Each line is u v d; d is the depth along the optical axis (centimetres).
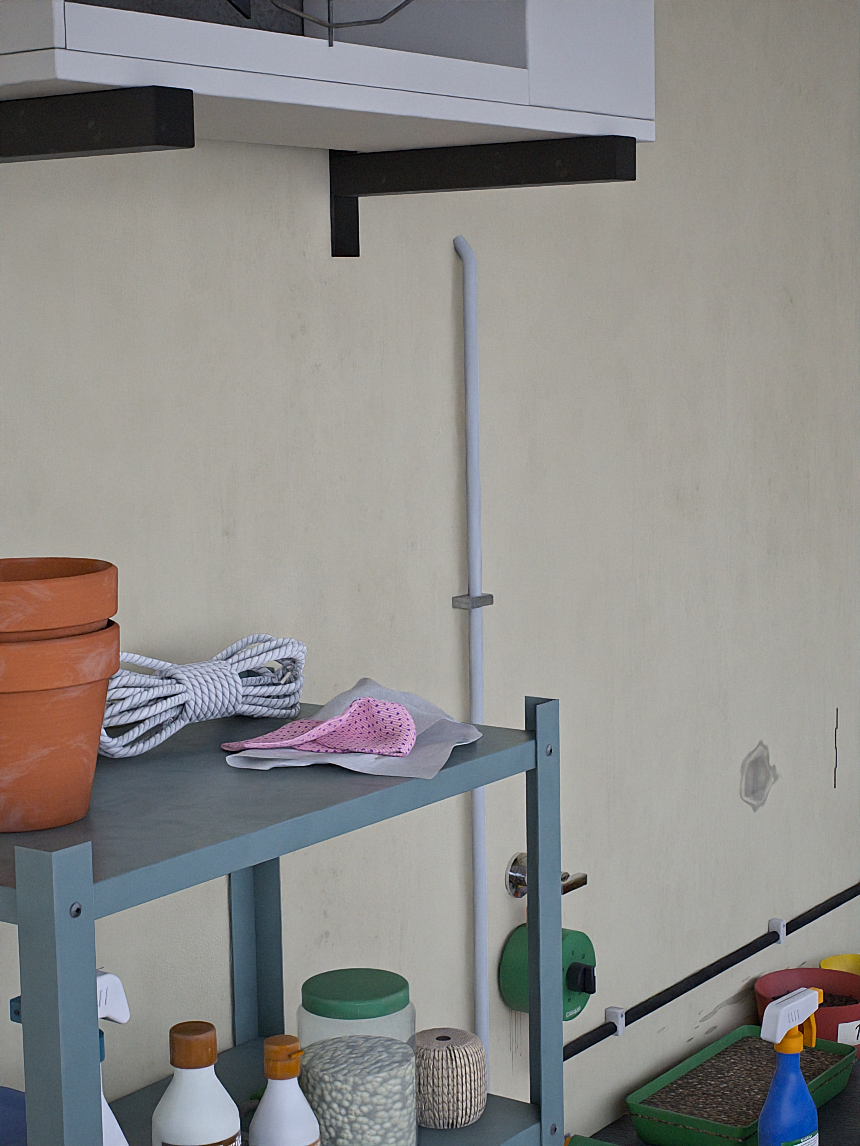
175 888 142.2
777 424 290.8
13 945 178.9
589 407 250.1
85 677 148.1
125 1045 191.0
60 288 178.9
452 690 230.2
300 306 205.1
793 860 303.1
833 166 300.4
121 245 184.6
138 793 161.0
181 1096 154.8
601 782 257.5
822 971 296.0
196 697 177.7
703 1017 283.1
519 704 241.4
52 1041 134.1
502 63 181.2
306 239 205.2
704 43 267.6
